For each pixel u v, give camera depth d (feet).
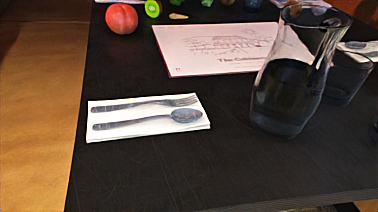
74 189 1.224
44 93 3.381
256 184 1.313
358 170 1.438
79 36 4.665
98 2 3.101
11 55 3.996
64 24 4.961
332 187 1.339
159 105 1.715
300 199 1.295
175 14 2.983
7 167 2.506
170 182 1.283
